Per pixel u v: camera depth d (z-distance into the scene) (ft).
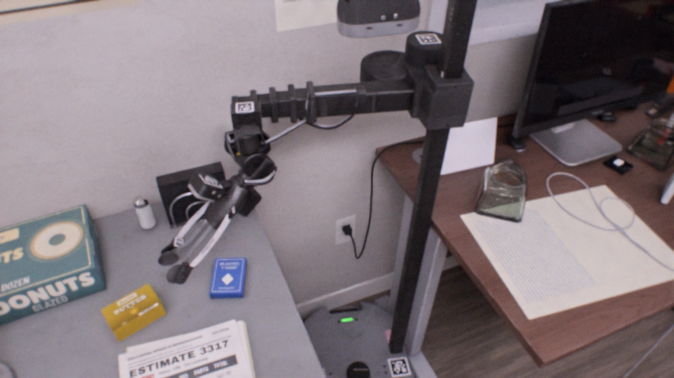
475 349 5.494
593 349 5.486
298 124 2.913
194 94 3.396
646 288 3.201
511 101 4.758
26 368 2.756
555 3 3.242
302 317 5.756
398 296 4.333
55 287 2.976
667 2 3.650
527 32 4.207
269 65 3.477
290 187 4.347
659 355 5.421
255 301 3.123
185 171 3.457
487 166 4.174
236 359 2.765
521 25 4.127
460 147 4.018
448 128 2.914
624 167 4.095
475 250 3.455
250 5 3.140
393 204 5.088
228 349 2.812
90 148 3.349
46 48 2.825
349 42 3.611
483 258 3.399
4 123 3.006
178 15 3.004
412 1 2.113
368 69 3.098
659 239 3.531
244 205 2.910
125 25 2.918
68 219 3.330
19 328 2.954
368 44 3.687
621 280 3.248
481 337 5.610
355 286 5.791
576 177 4.048
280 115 2.891
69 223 3.301
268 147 2.948
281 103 2.835
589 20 3.443
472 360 5.392
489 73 4.389
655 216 3.718
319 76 3.704
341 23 2.168
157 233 3.567
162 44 3.081
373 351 4.909
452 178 4.051
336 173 4.459
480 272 3.306
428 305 4.639
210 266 3.337
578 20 3.402
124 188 3.671
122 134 3.377
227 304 3.104
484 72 4.356
